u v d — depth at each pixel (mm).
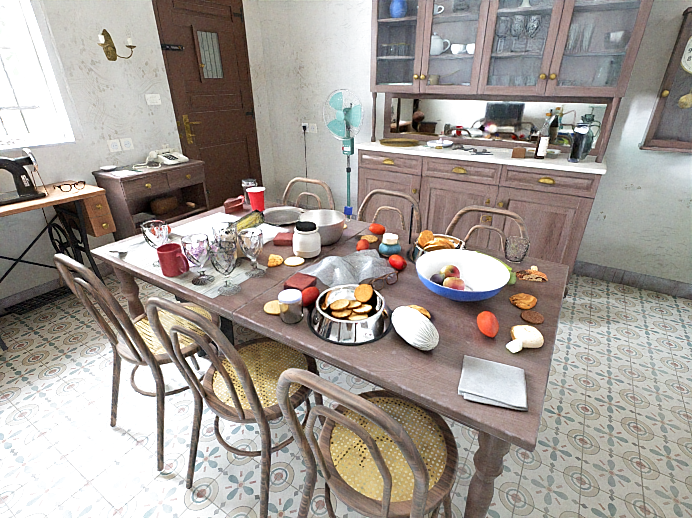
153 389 1828
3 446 1543
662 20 2137
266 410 1147
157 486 1392
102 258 1462
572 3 2081
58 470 1449
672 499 1350
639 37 1990
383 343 975
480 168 2526
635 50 2018
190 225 1753
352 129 3476
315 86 3509
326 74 3400
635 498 1353
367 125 3378
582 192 2254
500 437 743
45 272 2538
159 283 1282
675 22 2113
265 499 1169
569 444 1553
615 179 2546
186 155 3239
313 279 1234
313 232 1394
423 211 2870
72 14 2330
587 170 2185
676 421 1658
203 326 874
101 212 2334
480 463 865
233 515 1300
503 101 2681
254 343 1439
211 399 1186
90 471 1445
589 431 1611
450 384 844
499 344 972
